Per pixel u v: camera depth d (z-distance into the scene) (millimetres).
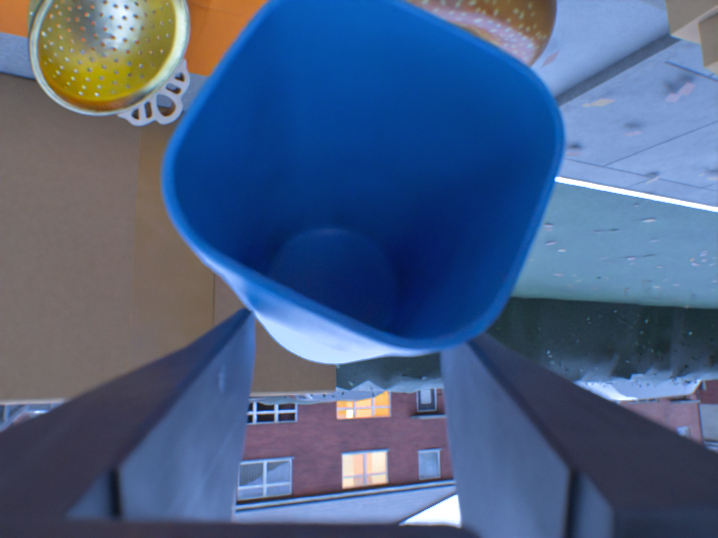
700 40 1104
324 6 115
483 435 98
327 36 123
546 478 71
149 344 316
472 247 135
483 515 98
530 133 117
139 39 249
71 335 298
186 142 100
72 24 237
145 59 250
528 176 116
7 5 248
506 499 86
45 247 298
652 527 57
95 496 60
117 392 83
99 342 304
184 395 84
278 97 131
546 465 71
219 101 106
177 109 270
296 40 120
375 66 129
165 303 324
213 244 120
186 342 327
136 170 328
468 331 95
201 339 107
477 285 114
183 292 331
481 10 201
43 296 294
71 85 233
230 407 110
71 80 235
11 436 69
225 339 109
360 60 129
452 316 117
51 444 67
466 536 53
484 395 97
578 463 65
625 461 66
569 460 67
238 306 347
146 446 71
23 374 284
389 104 138
